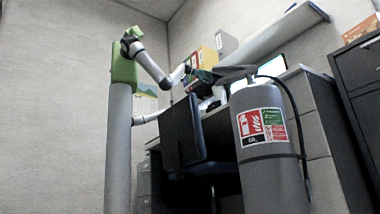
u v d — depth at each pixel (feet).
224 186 7.074
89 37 9.363
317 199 3.037
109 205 4.401
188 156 4.840
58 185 7.006
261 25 7.238
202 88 7.961
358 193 3.085
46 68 7.982
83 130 7.980
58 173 7.114
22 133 6.939
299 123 2.947
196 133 4.774
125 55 5.341
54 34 8.565
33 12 8.403
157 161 6.836
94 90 8.709
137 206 7.479
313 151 3.174
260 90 2.890
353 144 3.569
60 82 8.090
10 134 6.765
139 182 7.634
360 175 3.319
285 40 6.320
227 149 7.225
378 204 3.320
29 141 6.970
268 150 2.620
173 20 11.844
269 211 2.420
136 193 8.280
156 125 9.752
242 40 7.780
